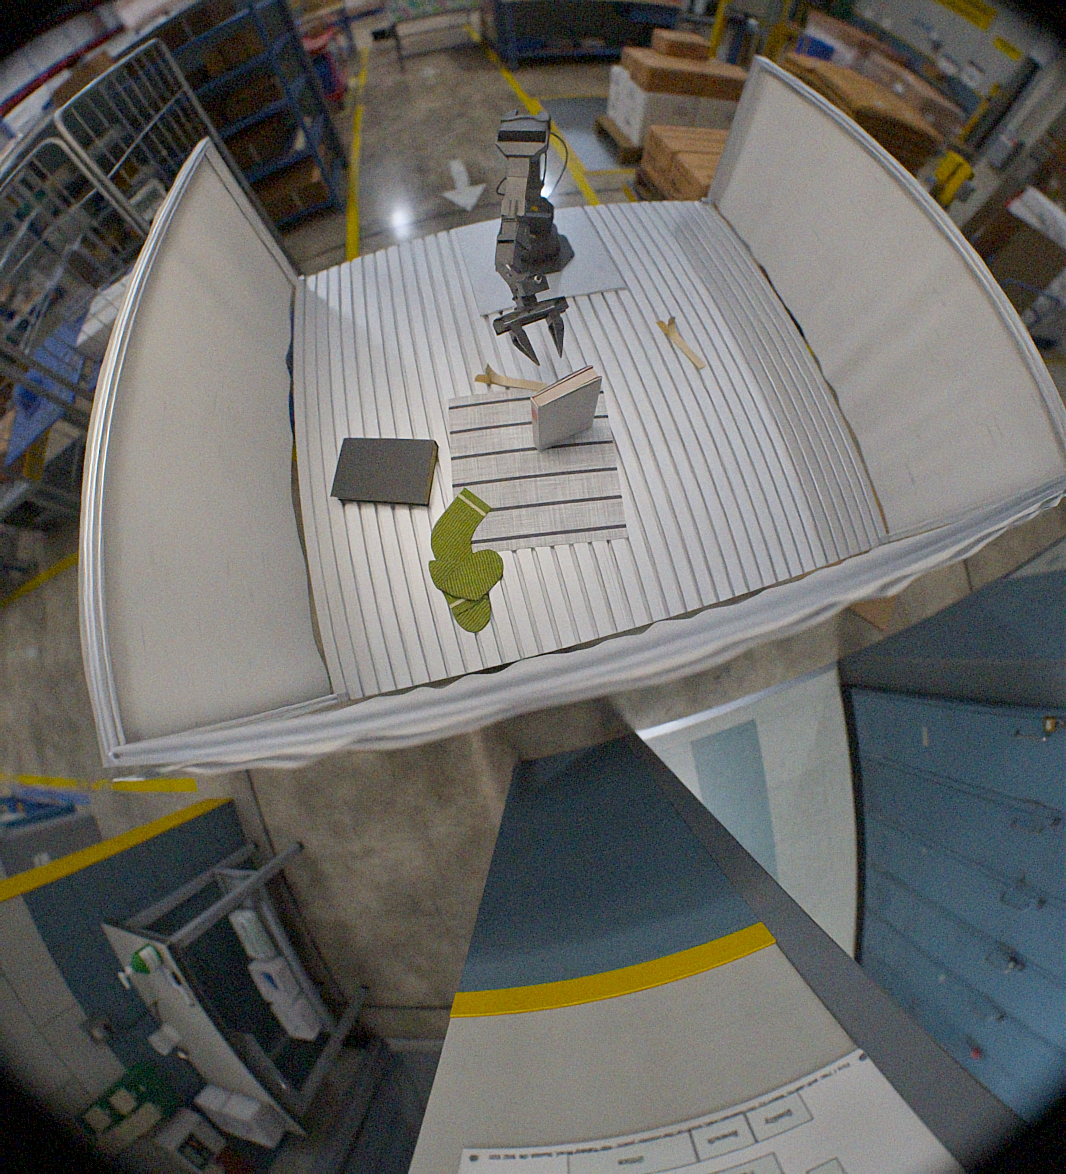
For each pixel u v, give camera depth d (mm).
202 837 1265
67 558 1747
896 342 664
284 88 1049
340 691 832
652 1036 284
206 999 626
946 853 879
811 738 1584
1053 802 487
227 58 754
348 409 939
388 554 874
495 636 857
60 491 1217
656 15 1779
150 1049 412
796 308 940
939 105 1665
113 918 650
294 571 818
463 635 848
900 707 1188
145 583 405
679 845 706
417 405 924
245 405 719
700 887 551
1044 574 1230
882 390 758
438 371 937
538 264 965
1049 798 504
